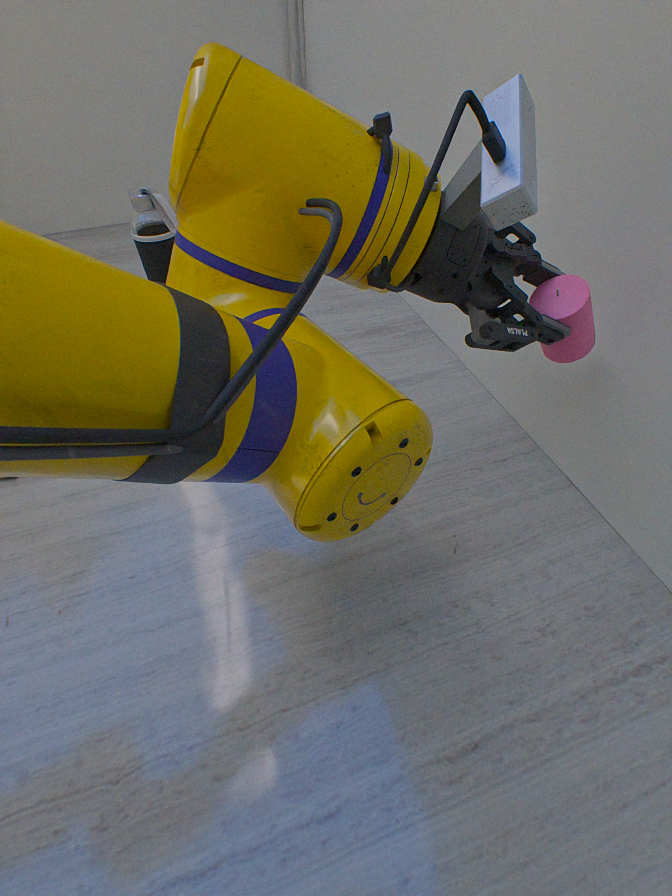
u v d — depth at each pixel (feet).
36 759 1.140
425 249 0.986
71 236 3.526
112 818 1.057
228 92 0.738
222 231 0.856
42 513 1.677
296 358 0.680
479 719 1.197
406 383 2.194
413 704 1.224
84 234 3.550
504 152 0.770
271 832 1.039
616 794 1.079
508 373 1.958
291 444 0.666
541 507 1.675
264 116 0.764
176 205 0.864
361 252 0.931
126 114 3.192
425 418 0.743
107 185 3.469
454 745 1.156
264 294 0.924
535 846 1.015
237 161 0.780
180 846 1.022
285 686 1.259
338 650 1.326
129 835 1.036
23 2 2.626
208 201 0.834
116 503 1.707
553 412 1.750
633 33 1.095
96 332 0.423
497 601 1.425
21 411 0.390
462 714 1.206
